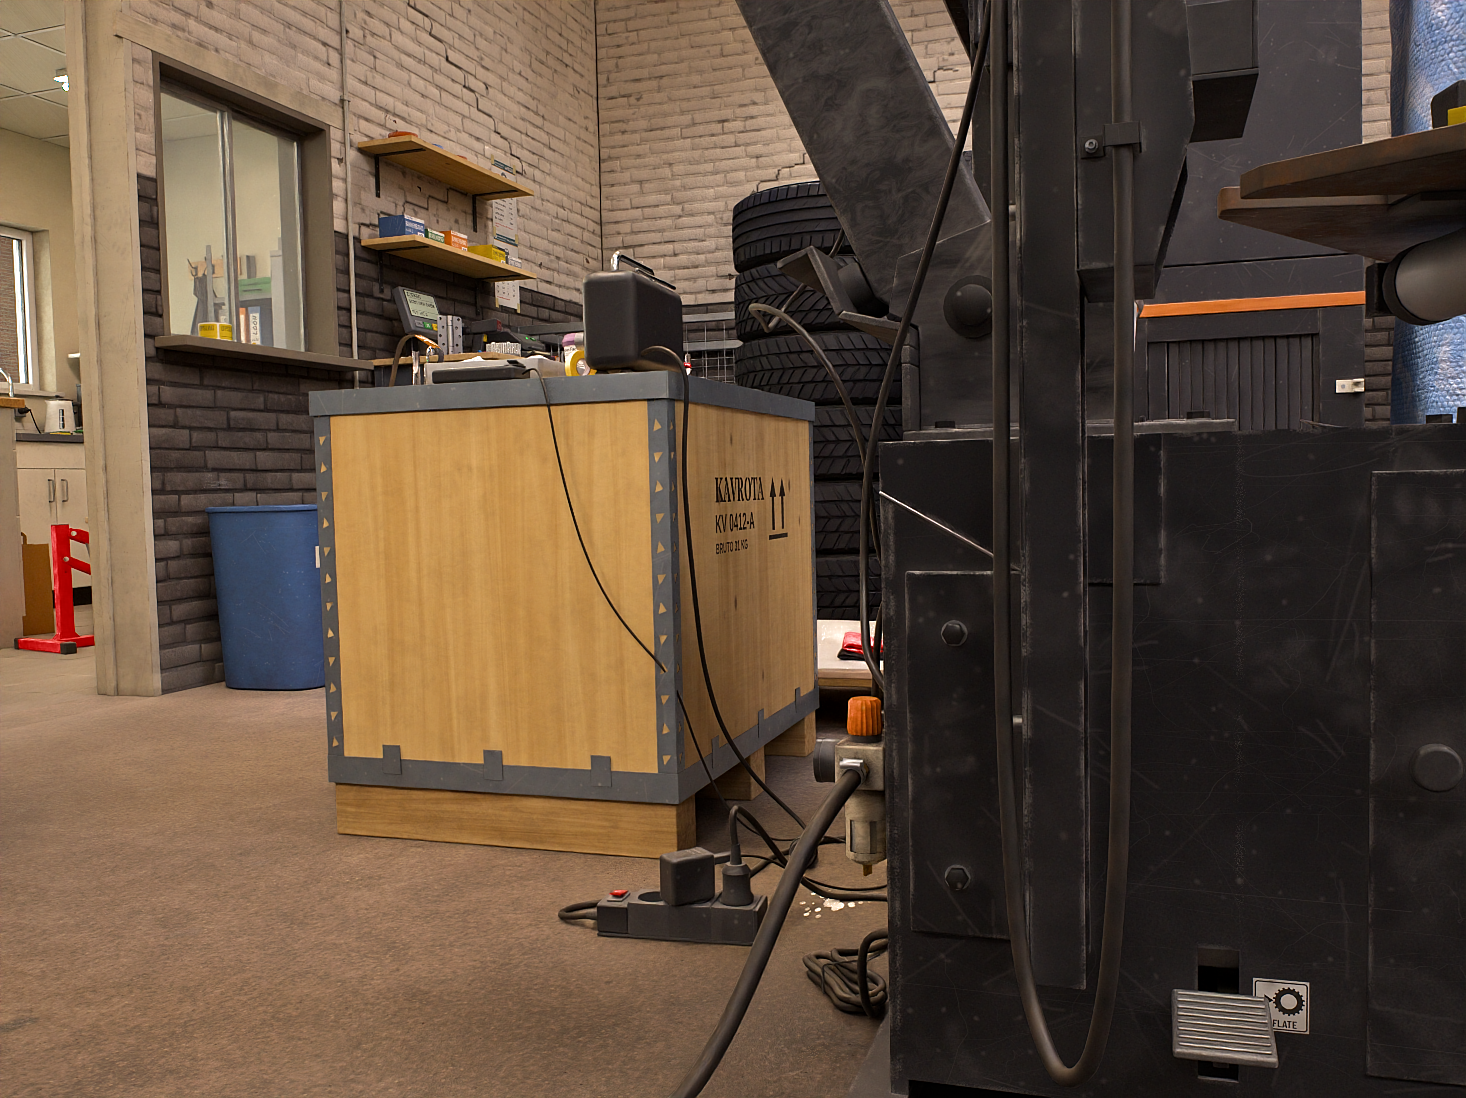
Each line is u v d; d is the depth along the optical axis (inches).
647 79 242.53
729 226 239.06
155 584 135.97
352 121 170.00
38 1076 46.13
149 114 135.48
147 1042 48.92
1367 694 36.12
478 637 74.50
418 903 65.07
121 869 72.16
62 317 280.50
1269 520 36.69
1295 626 36.64
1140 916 38.54
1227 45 31.17
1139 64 31.74
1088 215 32.37
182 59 139.88
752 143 236.61
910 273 45.25
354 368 164.49
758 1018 49.98
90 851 76.02
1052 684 35.89
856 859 46.55
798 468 95.56
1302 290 92.74
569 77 234.20
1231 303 94.22
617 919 59.36
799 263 45.25
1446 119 40.69
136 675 136.20
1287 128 92.34
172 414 138.53
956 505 39.45
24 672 157.99
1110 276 33.63
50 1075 46.19
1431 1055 35.99
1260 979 37.49
